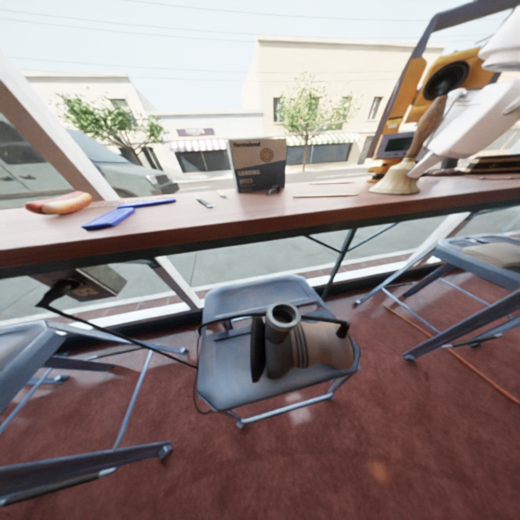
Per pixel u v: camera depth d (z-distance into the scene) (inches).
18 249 6.92
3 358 12.60
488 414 24.67
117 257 10.12
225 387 10.10
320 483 20.32
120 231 7.88
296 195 12.51
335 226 12.29
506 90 5.73
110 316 40.28
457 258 22.25
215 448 23.34
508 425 23.58
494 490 19.20
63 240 7.27
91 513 19.47
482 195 10.92
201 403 27.86
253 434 24.32
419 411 25.40
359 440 23.19
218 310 15.58
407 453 21.94
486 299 43.21
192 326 41.37
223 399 9.59
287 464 21.74
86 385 31.27
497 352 31.99
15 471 11.09
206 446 23.56
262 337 9.46
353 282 46.03
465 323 22.40
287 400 27.52
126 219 9.77
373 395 27.42
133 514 19.25
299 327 9.83
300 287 17.69
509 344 33.13
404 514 18.26
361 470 20.97
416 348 29.43
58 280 10.64
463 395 26.73
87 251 7.67
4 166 108.31
